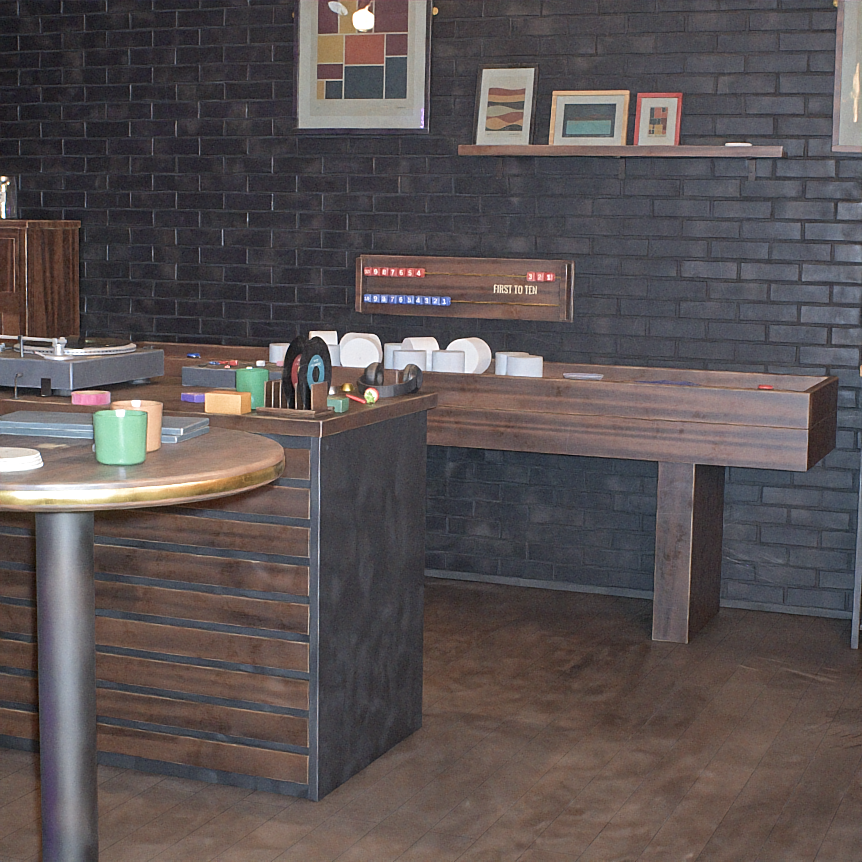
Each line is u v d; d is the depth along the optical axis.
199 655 3.910
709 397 5.154
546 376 5.948
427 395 4.274
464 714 4.541
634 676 4.947
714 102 5.660
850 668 5.068
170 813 3.746
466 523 6.190
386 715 4.191
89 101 6.593
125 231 6.598
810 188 5.572
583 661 5.107
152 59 6.462
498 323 6.049
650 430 5.238
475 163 6.011
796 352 5.656
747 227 5.668
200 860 3.476
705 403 5.161
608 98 5.784
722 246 5.708
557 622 5.596
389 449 4.098
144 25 6.459
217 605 3.875
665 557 5.330
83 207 6.662
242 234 6.402
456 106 6.013
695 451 5.191
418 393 4.302
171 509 3.908
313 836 3.625
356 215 6.213
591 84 5.814
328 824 3.699
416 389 4.288
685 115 5.705
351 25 6.117
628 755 4.214
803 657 5.190
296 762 3.844
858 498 5.632
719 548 5.704
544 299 5.955
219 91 6.368
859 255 5.538
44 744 2.193
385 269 6.123
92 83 6.579
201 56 6.380
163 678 3.956
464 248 6.066
